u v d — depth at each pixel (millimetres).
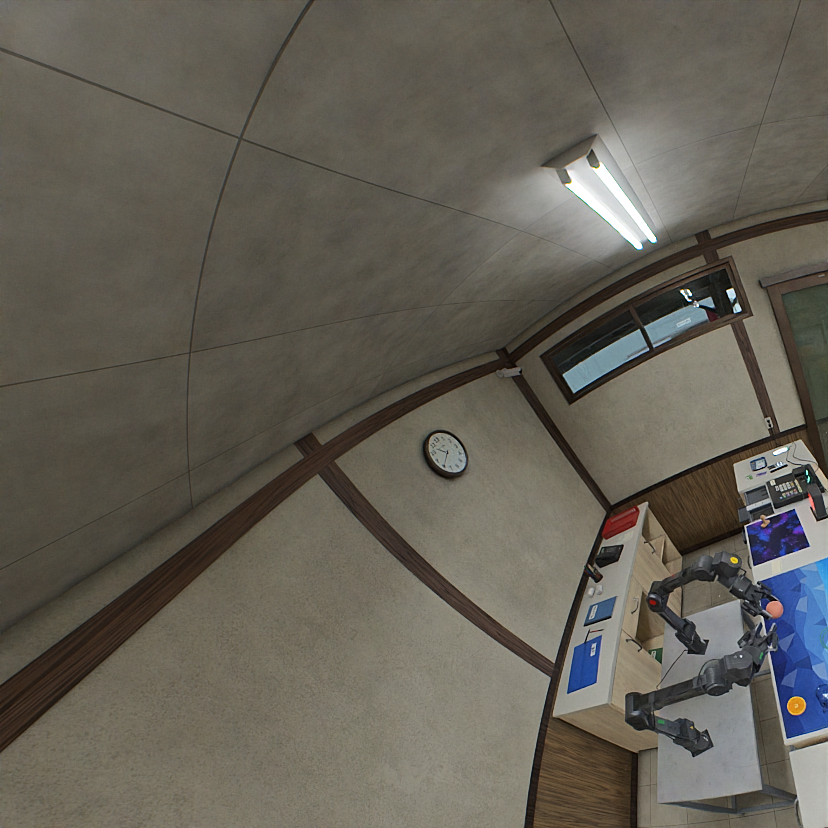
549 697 1577
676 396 2315
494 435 1568
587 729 1735
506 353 1676
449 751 890
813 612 1444
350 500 633
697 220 1170
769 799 1727
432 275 395
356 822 393
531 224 503
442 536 1129
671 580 1093
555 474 2187
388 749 630
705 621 1578
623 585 2084
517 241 549
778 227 1436
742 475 2510
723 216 1232
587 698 1550
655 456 2669
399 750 674
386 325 408
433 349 828
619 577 2166
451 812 775
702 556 1033
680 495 3012
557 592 1929
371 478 735
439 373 1088
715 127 368
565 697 1607
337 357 310
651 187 631
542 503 1973
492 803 979
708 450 2724
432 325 647
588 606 2081
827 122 402
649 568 2499
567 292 1405
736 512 3270
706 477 2921
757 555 1810
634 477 2776
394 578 839
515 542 1646
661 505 3053
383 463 794
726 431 2620
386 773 584
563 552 2097
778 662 1340
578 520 2378
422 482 1024
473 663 1166
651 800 1913
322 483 497
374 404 701
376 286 249
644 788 1984
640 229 937
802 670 1281
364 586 690
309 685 396
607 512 2871
